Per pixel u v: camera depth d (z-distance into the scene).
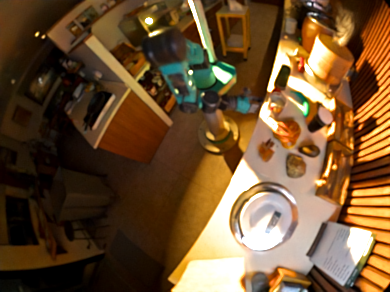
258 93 1.599
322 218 0.376
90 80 1.397
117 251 1.472
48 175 2.000
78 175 1.324
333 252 0.216
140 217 1.556
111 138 1.084
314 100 0.548
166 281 1.167
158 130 1.637
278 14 2.093
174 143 1.735
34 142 2.326
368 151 0.260
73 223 1.609
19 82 1.330
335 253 0.203
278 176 0.520
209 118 1.099
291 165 0.485
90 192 1.286
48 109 2.446
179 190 1.528
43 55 1.630
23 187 1.141
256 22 2.136
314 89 0.562
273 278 0.354
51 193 1.113
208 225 0.547
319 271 0.241
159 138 1.720
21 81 1.378
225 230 0.517
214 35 1.854
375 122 0.221
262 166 0.557
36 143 2.400
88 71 1.095
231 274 0.331
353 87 0.411
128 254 1.417
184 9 1.077
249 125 1.514
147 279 1.221
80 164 2.286
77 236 1.420
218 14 1.205
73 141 2.669
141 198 1.636
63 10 0.887
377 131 0.205
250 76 1.714
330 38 0.313
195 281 0.330
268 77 1.624
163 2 0.887
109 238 1.582
